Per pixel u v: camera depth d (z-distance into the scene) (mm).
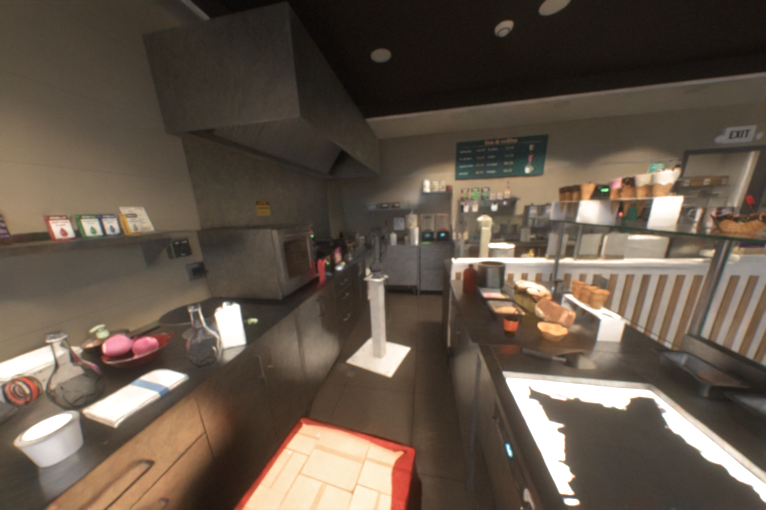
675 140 3403
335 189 4148
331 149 3107
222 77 1269
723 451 569
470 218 4196
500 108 3018
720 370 713
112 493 619
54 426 582
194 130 1387
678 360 809
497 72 2550
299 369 1558
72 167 1041
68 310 1033
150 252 1294
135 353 952
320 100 1490
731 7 1795
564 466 551
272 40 1177
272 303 1557
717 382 668
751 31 2068
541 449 591
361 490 872
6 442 641
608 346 956
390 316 3274
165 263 1421
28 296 928
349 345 2610
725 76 2493
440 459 1395
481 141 3839
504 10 1738
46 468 569
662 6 1759
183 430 802
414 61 2300
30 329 933
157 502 725
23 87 912
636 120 3426
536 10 1750
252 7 1627
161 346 1023
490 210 4101
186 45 1261
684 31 2034
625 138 3503
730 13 1854
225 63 1248
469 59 2304
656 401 717
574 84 2740
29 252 775
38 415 727
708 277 796
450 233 4312
